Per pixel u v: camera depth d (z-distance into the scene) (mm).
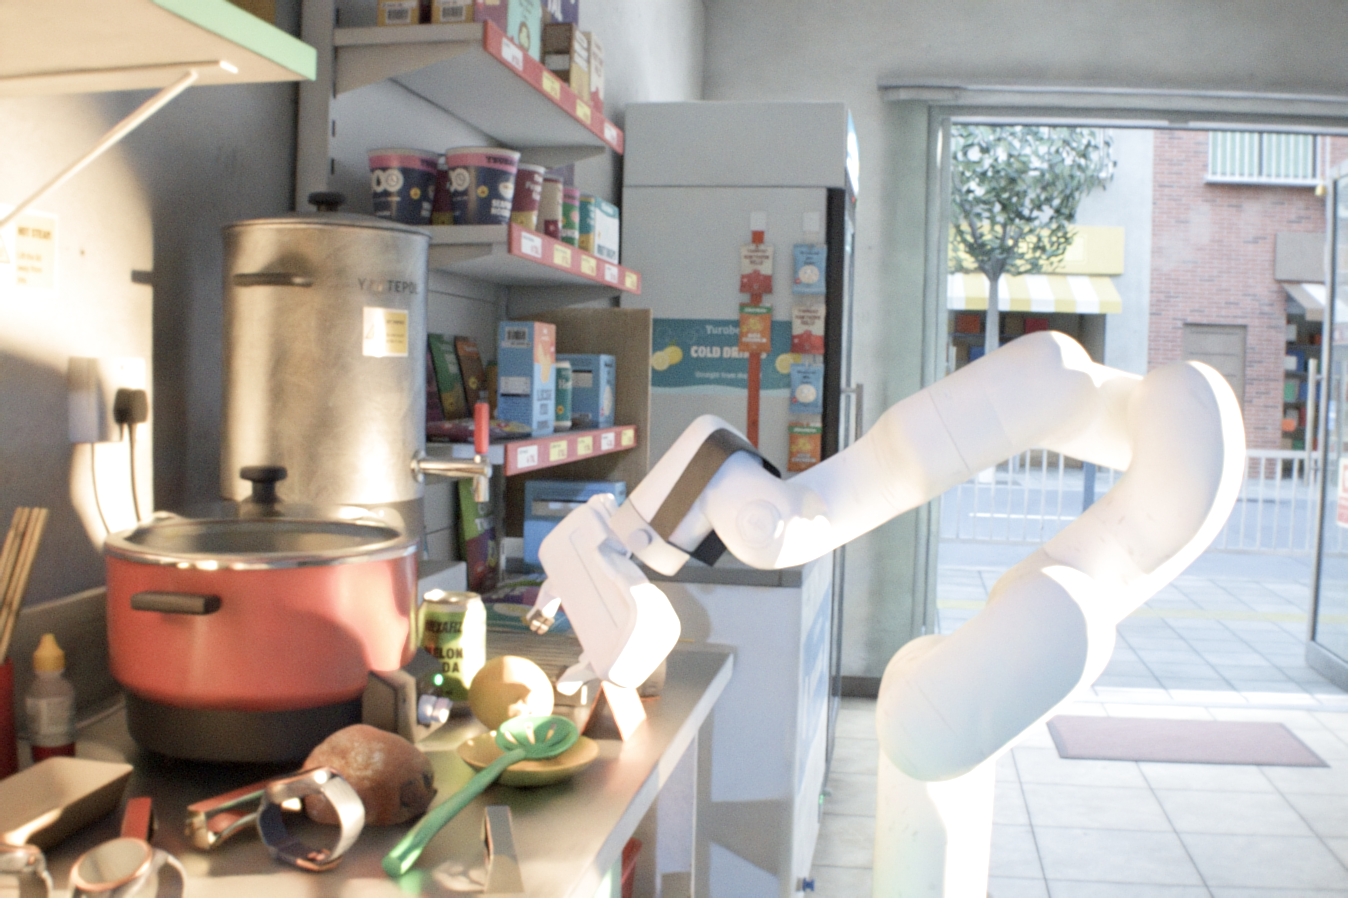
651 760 1137
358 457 1383
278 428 1361
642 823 1607
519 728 1113
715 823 2510
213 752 1017
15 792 905
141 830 820
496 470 2462
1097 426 1119
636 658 1103
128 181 1320
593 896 987
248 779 1037
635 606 1098
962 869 1036
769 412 3461
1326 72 4526
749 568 2466
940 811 1032
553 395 2045
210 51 896
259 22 896
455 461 1444
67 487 1242
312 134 1668
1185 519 974
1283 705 4854
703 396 3486
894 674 996
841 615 4024
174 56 908
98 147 955
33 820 906
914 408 1070
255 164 1589
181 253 1432
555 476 2476
